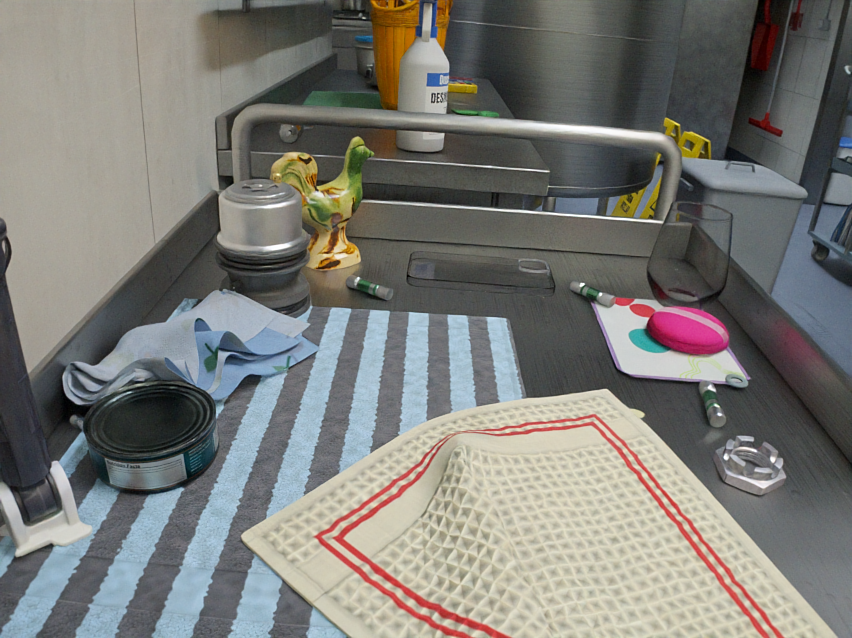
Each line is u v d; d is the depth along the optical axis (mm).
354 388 523
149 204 727
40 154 498
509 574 333
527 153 1066
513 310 673
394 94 1303
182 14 770
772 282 2504
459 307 671
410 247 807
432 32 953
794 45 4535
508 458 446
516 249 826
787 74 4635
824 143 4255
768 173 2503
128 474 385
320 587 341
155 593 330
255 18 1103
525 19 2074
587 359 595
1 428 310
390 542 374
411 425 484
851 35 3934
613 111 2208
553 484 431
